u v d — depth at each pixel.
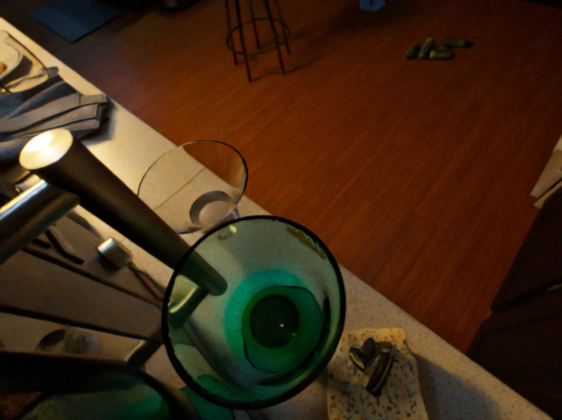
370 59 2.006
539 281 0.775
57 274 0.165
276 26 2.384
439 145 1.549
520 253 1.049
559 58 1.784
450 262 1.223
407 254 1.263
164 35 2.533
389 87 1.834
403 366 0.249
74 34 2.715
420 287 1.185
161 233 0.179
